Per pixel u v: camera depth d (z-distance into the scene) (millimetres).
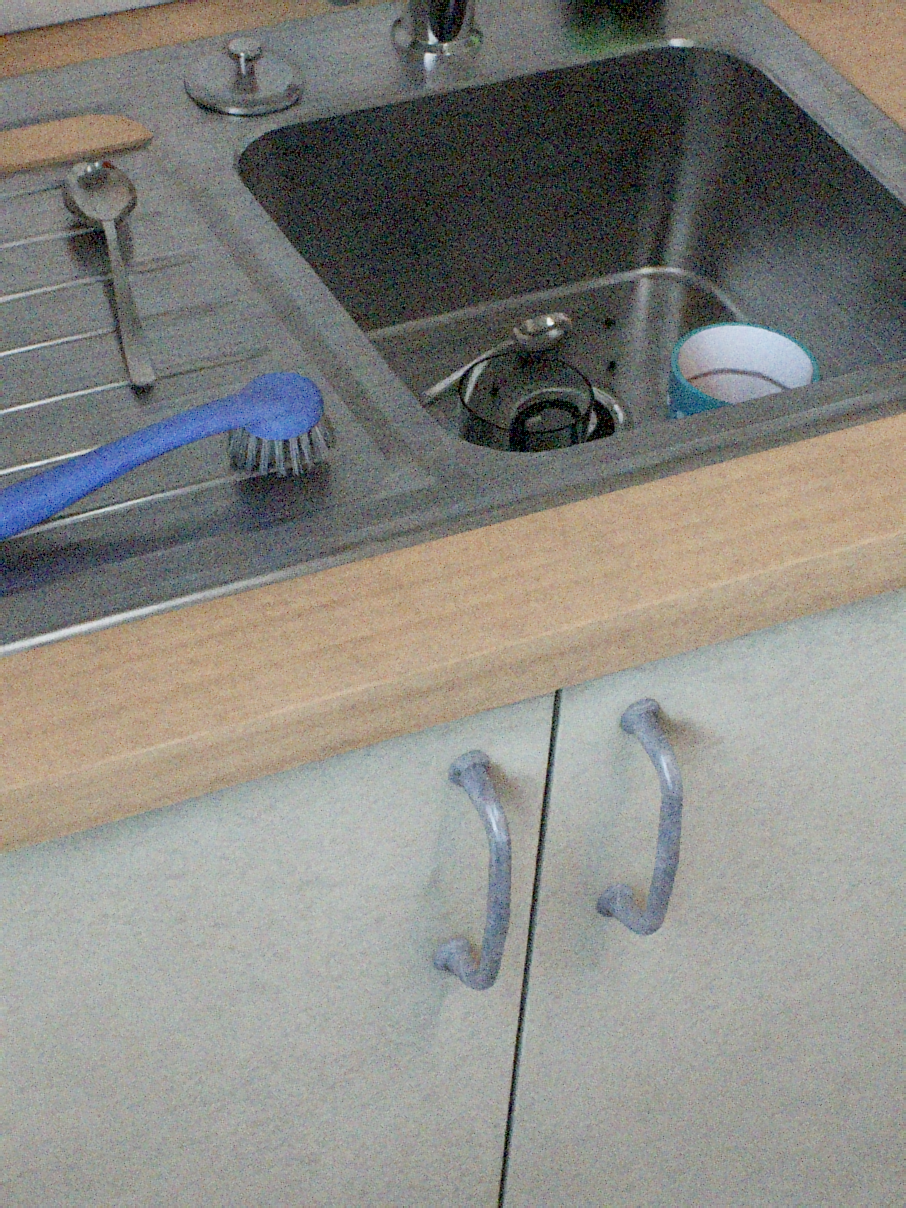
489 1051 1645
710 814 1608
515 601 1445
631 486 1517
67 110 1740
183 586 1432
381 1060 1606
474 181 1831
